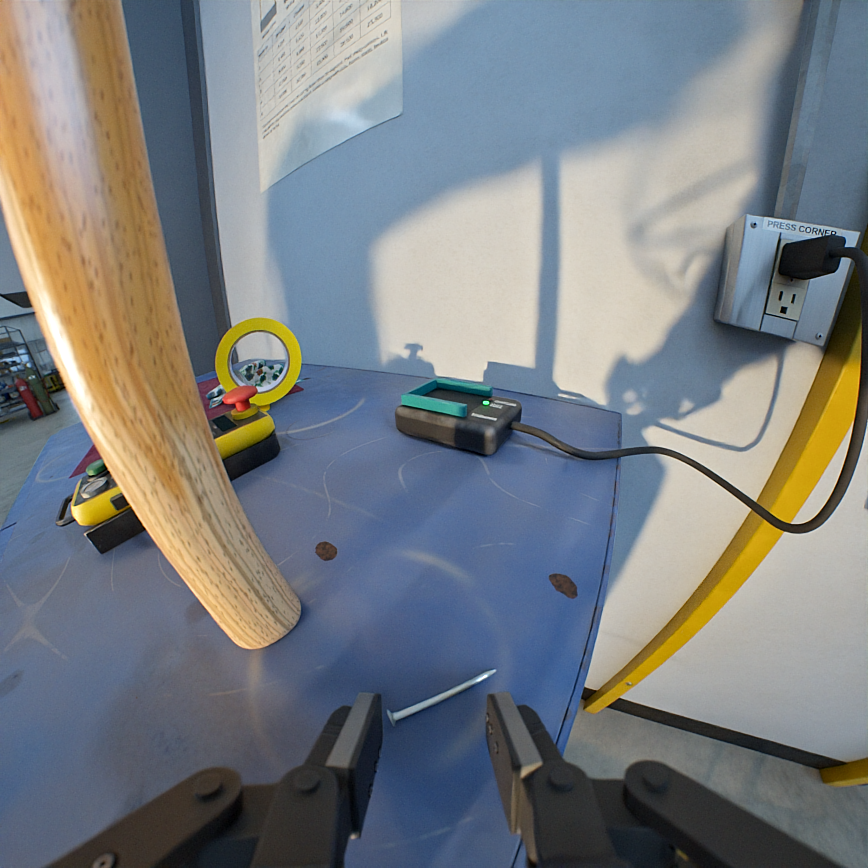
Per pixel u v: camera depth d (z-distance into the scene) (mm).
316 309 535
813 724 302
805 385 201
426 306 418
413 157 313
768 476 258
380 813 52
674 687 478
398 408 264
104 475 142
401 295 429
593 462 231
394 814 52
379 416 320
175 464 61
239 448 210
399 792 58
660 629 438
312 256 481
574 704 81
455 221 337
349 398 375
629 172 214
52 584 96
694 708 471
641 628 461
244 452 215
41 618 78
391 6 199
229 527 78
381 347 493
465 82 230
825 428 179
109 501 127
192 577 71
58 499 167
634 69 155
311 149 370
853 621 223
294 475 221
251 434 216
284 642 103
